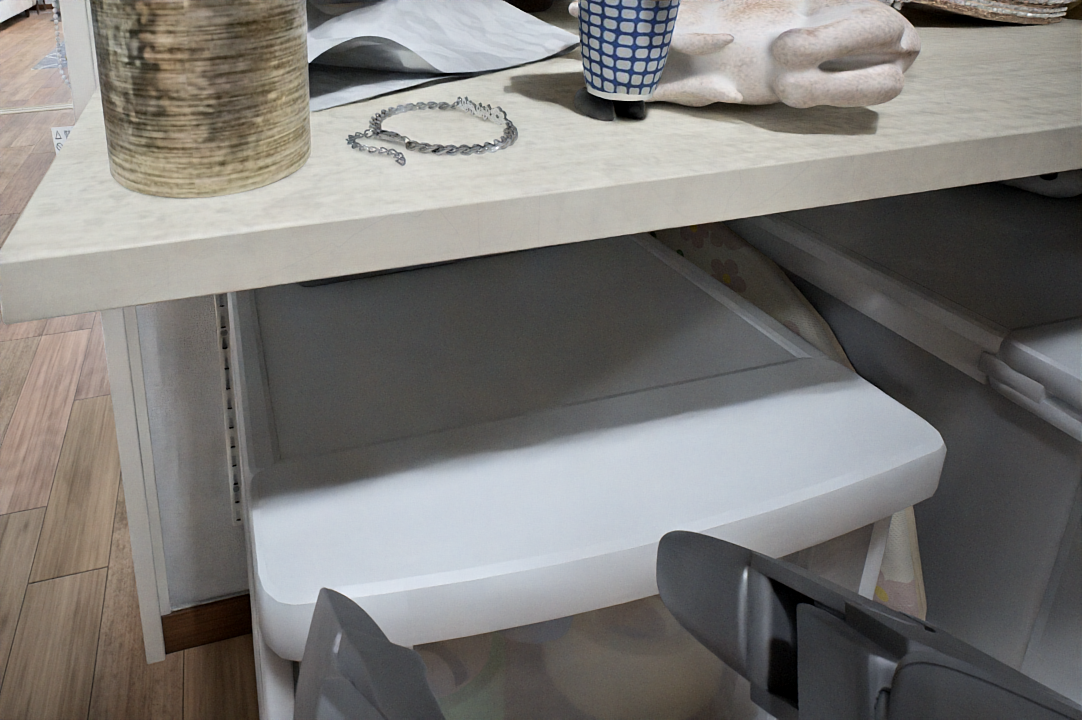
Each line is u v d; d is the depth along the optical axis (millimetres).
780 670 123
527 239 175
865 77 196
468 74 296
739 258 432
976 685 73
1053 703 73
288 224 159
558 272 390
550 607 216
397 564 214
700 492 237
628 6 206
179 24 164
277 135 182
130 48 169
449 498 238
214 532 698
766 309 411
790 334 322
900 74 197
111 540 850
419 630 210
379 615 207
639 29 207
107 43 174
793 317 393
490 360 315
